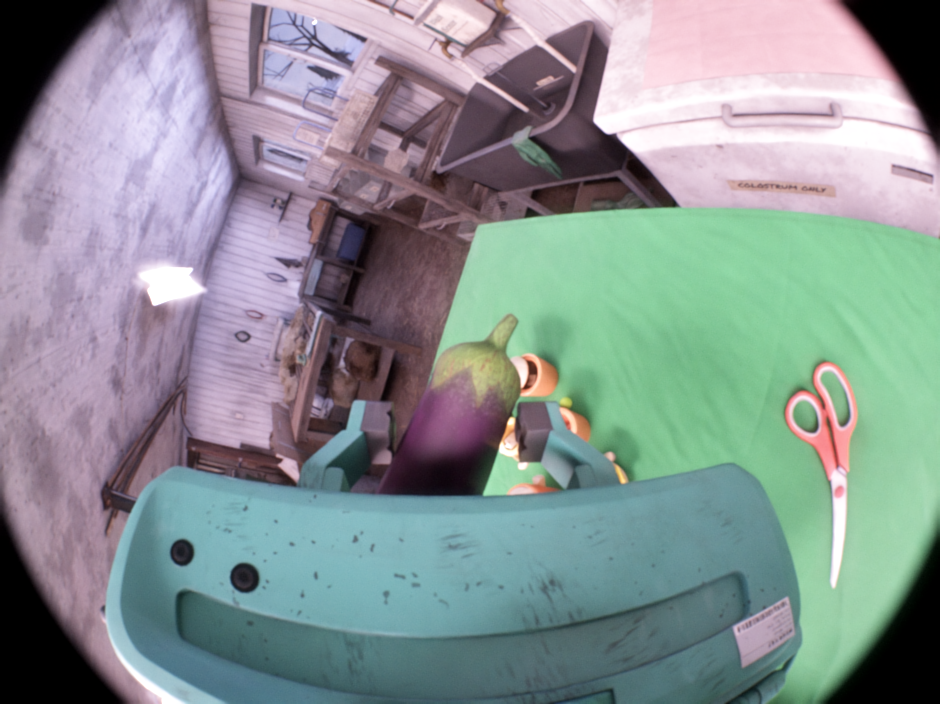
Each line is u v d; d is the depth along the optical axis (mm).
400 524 78
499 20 842
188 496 71
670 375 360
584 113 802
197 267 3337
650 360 386
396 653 53
